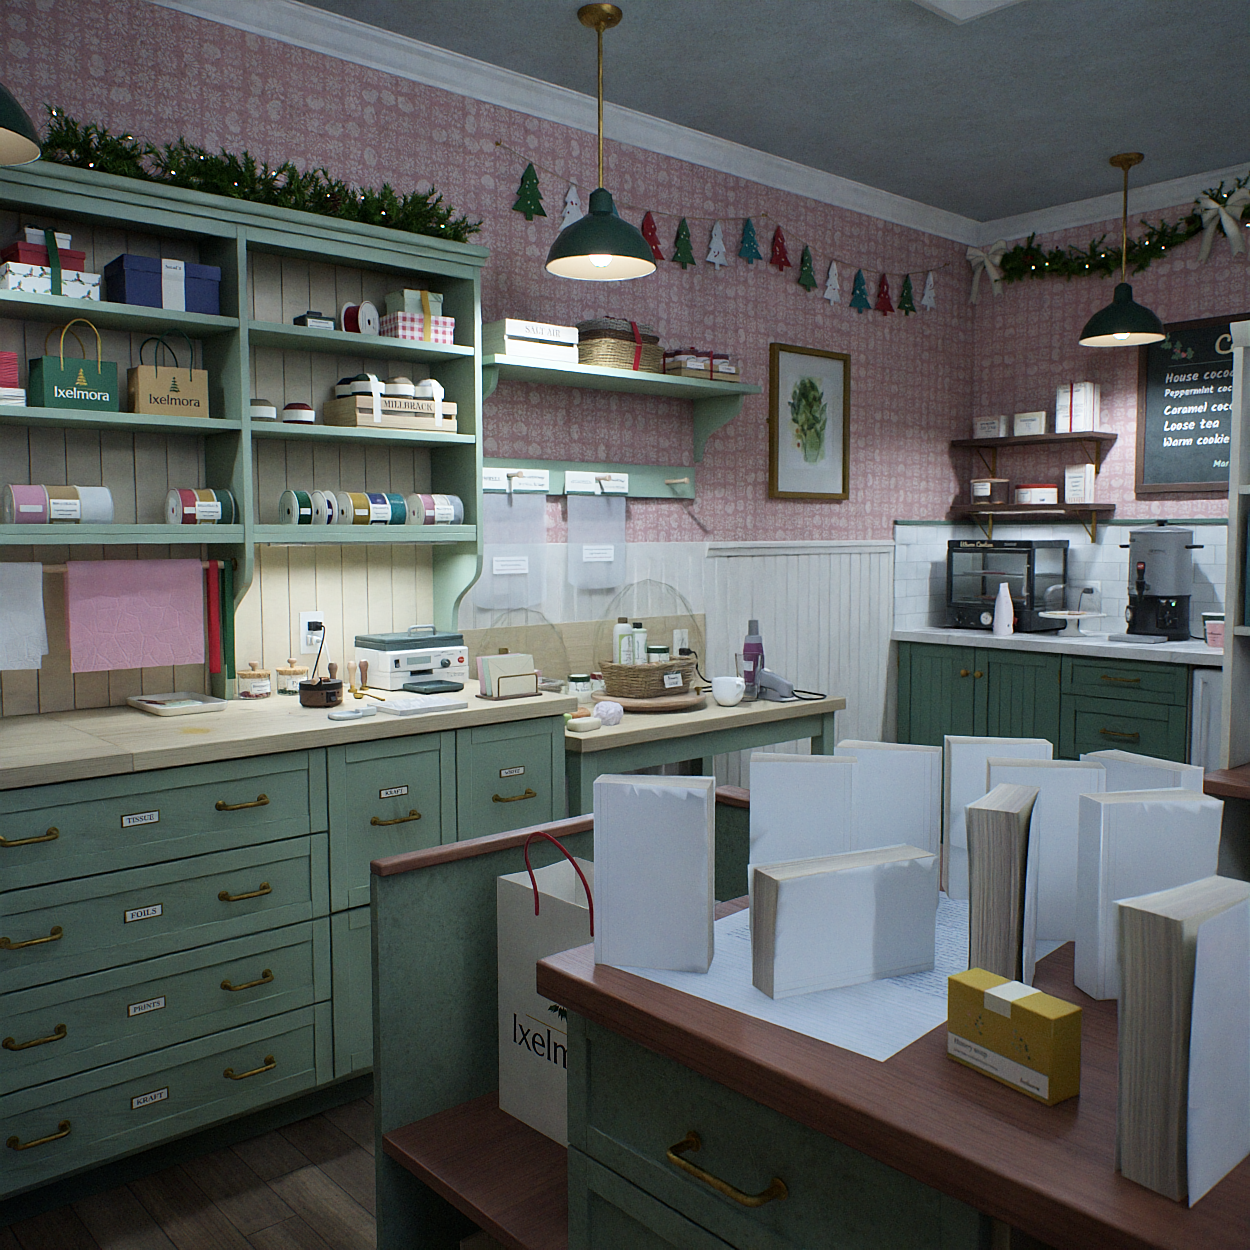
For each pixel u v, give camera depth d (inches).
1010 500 203.00
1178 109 147.69
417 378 130.82
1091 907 39.85
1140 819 39.35
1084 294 191.08
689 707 137.59
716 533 165.21
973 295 201.25
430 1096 56.95
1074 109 147.58
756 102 144.86
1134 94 142.58
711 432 158.77
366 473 127.20
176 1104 92.52
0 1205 86.98
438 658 123.77
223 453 111.65
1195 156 166.24
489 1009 59.06
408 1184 56.37
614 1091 42.19
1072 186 180.51
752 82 138.42
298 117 120.46
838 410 181.19
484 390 128.97
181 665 114.78
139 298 103.10
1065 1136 30.73
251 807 95.40
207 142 114.35
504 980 56.74
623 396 152.19
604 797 42.52
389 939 54.93
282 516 115.71
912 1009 38.90
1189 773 44.53
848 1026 37.57
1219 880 30.43
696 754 130.52
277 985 97.76
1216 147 162.36
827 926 40.34
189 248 113.14
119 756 87.01
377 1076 55.20
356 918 102.16
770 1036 36.88
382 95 126.72
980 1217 30.69
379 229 115.16
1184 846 39.61
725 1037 36.82
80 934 86.95
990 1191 29.32
